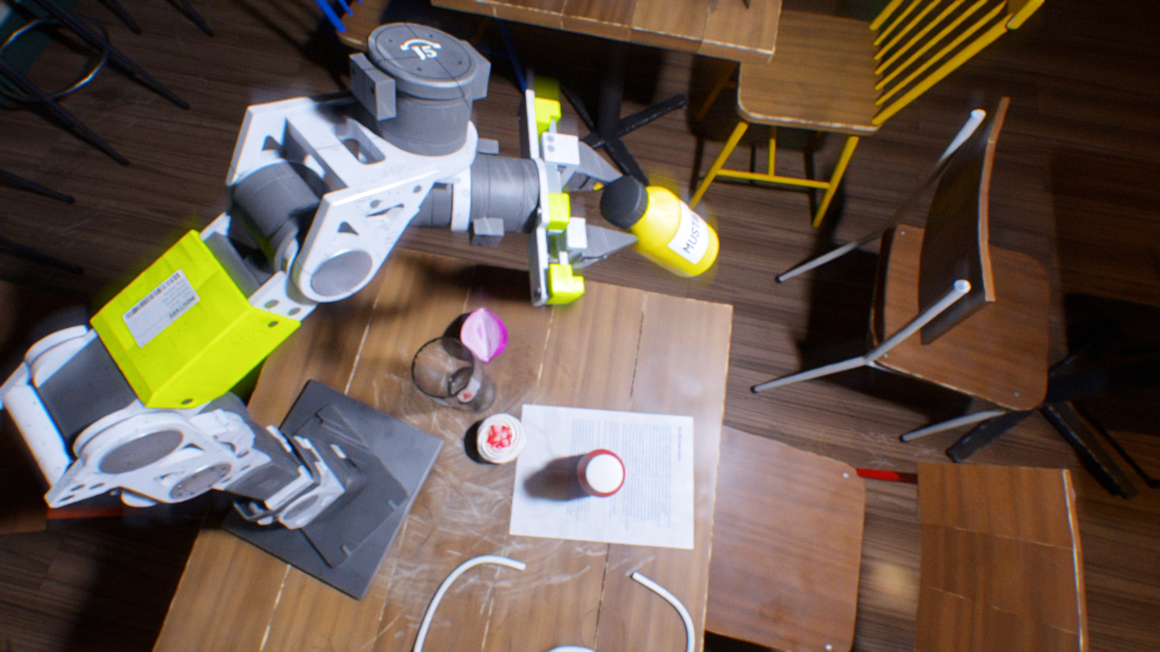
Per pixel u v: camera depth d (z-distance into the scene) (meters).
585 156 0.356
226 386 0.271
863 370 1.442
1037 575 0.590
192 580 0.597
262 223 0.240
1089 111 1.730
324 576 0.587
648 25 0.872
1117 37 1.835
